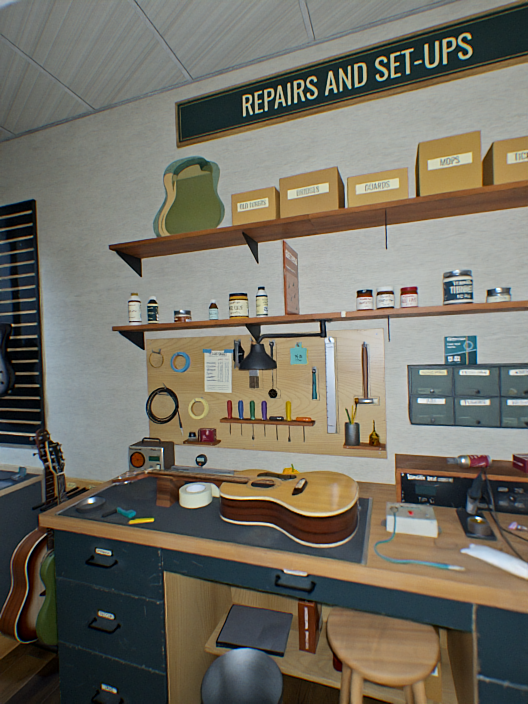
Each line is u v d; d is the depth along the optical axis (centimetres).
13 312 225.2
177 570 121.7
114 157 199.2
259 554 107.5
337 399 160.7
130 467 180.8
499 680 91.1
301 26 152.4
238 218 153.4
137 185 194.7
